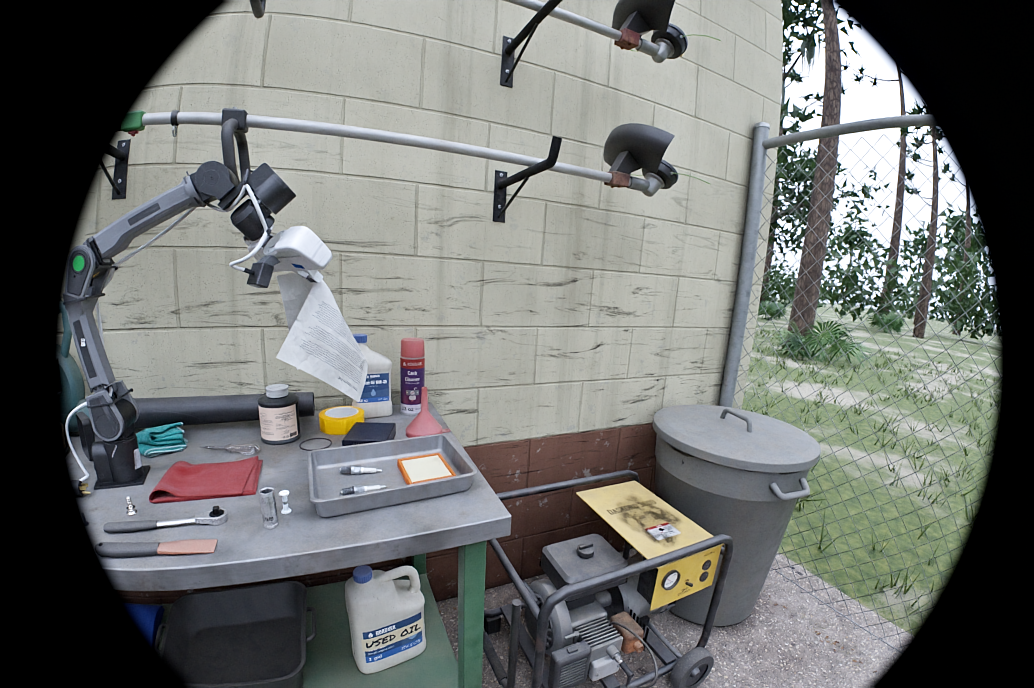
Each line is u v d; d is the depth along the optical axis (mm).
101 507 563
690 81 1426
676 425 1408
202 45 809
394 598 936
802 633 1327
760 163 1589
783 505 1237
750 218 1646
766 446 1252
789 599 1505
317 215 1031
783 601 1496
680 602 1408
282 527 607
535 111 1213
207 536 558
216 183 618
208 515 587
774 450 1225
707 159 1535
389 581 961
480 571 742
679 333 1662
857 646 1231
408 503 711
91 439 690
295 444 902
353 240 1083
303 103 954
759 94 1586
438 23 1039
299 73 932
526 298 1338
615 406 1601
